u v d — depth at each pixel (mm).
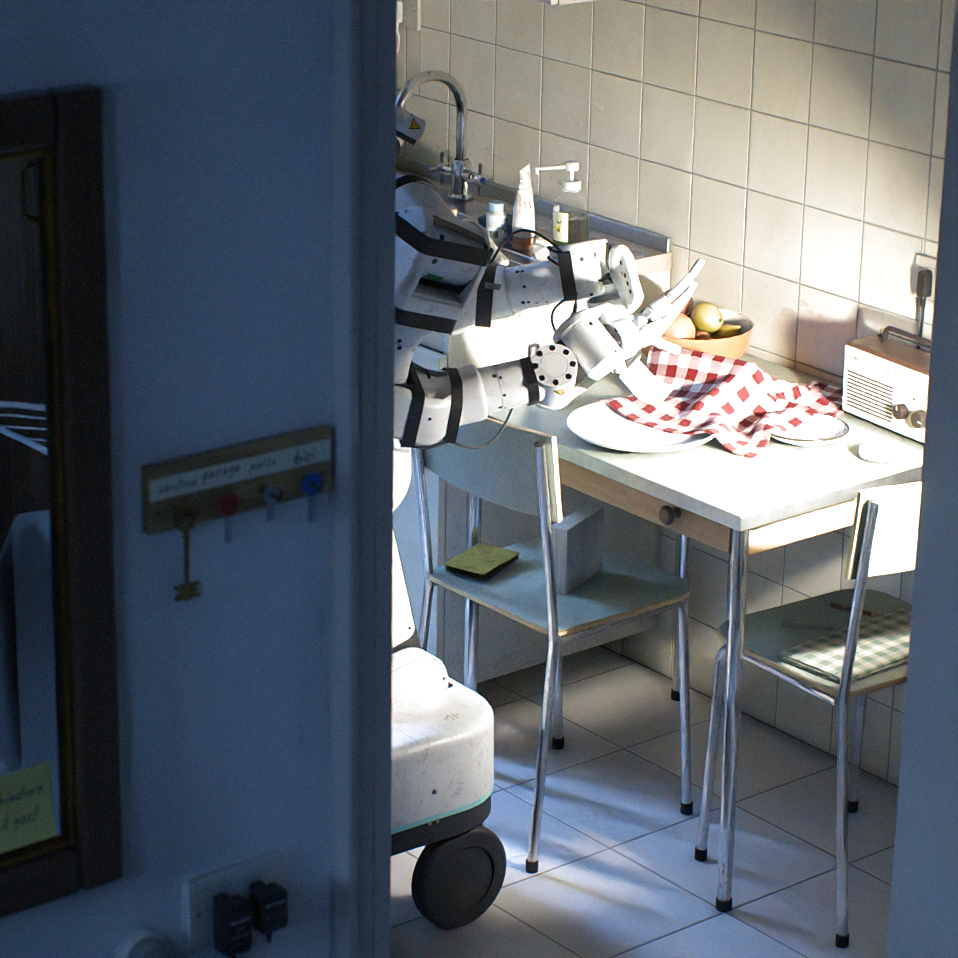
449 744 4743
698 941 4870
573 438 5033
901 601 5138
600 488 5021
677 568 5728
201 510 2806
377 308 2880
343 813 3029
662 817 5314
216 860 2959
